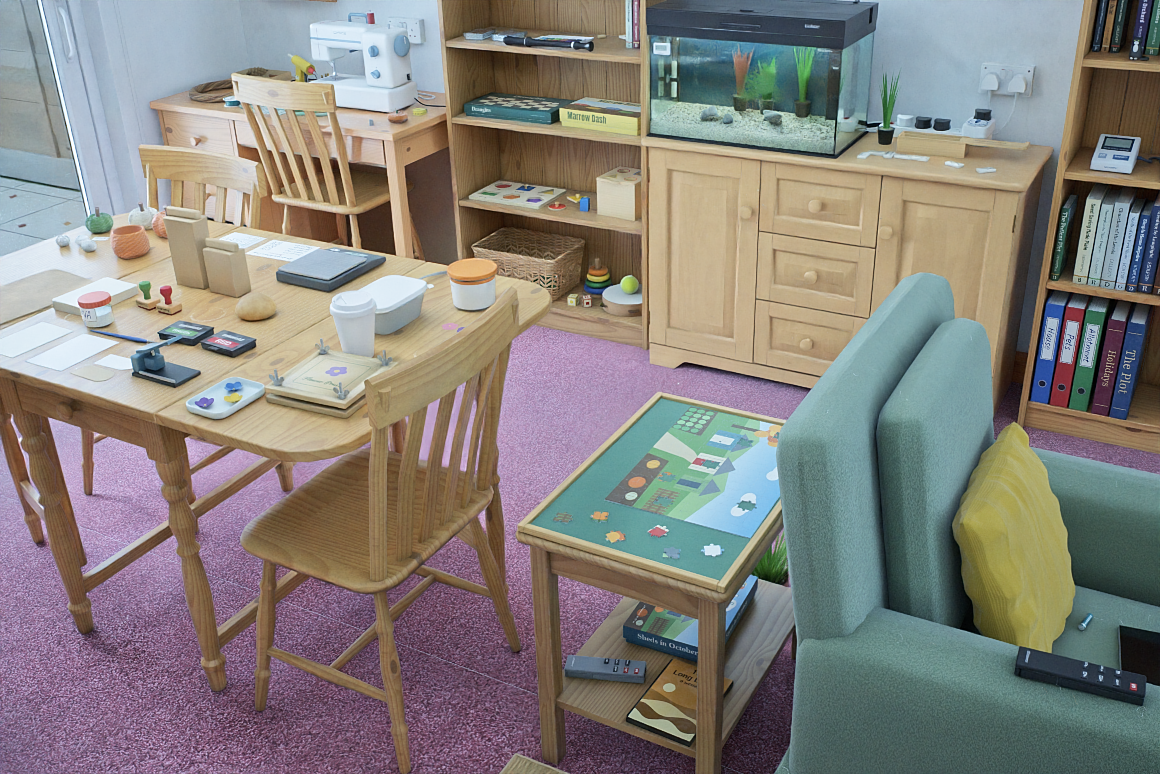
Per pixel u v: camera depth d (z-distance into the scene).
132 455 3.522
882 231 3.334
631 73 3.978
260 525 2.360
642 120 3.708
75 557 2.688
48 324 2.538
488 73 4.215
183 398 2.211
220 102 4.364
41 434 2.549
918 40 3.502
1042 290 3.318
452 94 4.050
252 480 3.176
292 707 2.532
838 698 1.788
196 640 2.742
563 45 3.754
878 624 1.796
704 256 3.696
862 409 1.760
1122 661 1.948
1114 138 3.200
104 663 2.679
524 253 4.474
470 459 2.334
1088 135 3.348
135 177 4.471
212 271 2.644
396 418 1.980
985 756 1.697
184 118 4.393
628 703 2.273
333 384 2.176
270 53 4.776
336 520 2.378
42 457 2.560
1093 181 3.135
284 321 2.519
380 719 2.492
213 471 3.425
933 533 1.807
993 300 3.295
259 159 4.428
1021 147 3.259
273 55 4.772
